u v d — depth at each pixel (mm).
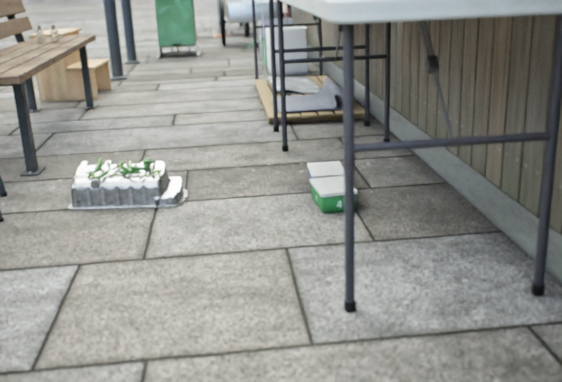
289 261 1907
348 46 1399
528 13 1291
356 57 2938
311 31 5848
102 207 2382
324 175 2421
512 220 1968
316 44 5605
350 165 1483
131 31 6162
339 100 3637
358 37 3924
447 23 2400
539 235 1600
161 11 6431
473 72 2186
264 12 7059
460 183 2385
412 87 2892
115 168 2451
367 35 3303
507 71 1928
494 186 2083
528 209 1854
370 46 3632
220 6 7210
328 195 2228
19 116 2768
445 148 2521
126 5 6078
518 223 1928
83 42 3856
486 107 2099
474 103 2204
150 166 2466
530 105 1799
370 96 3724
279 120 3583
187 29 6502
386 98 3010
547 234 1594
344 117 1453
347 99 1436
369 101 3758
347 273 1571
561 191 1664
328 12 1295
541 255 1610
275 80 3326
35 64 2870
